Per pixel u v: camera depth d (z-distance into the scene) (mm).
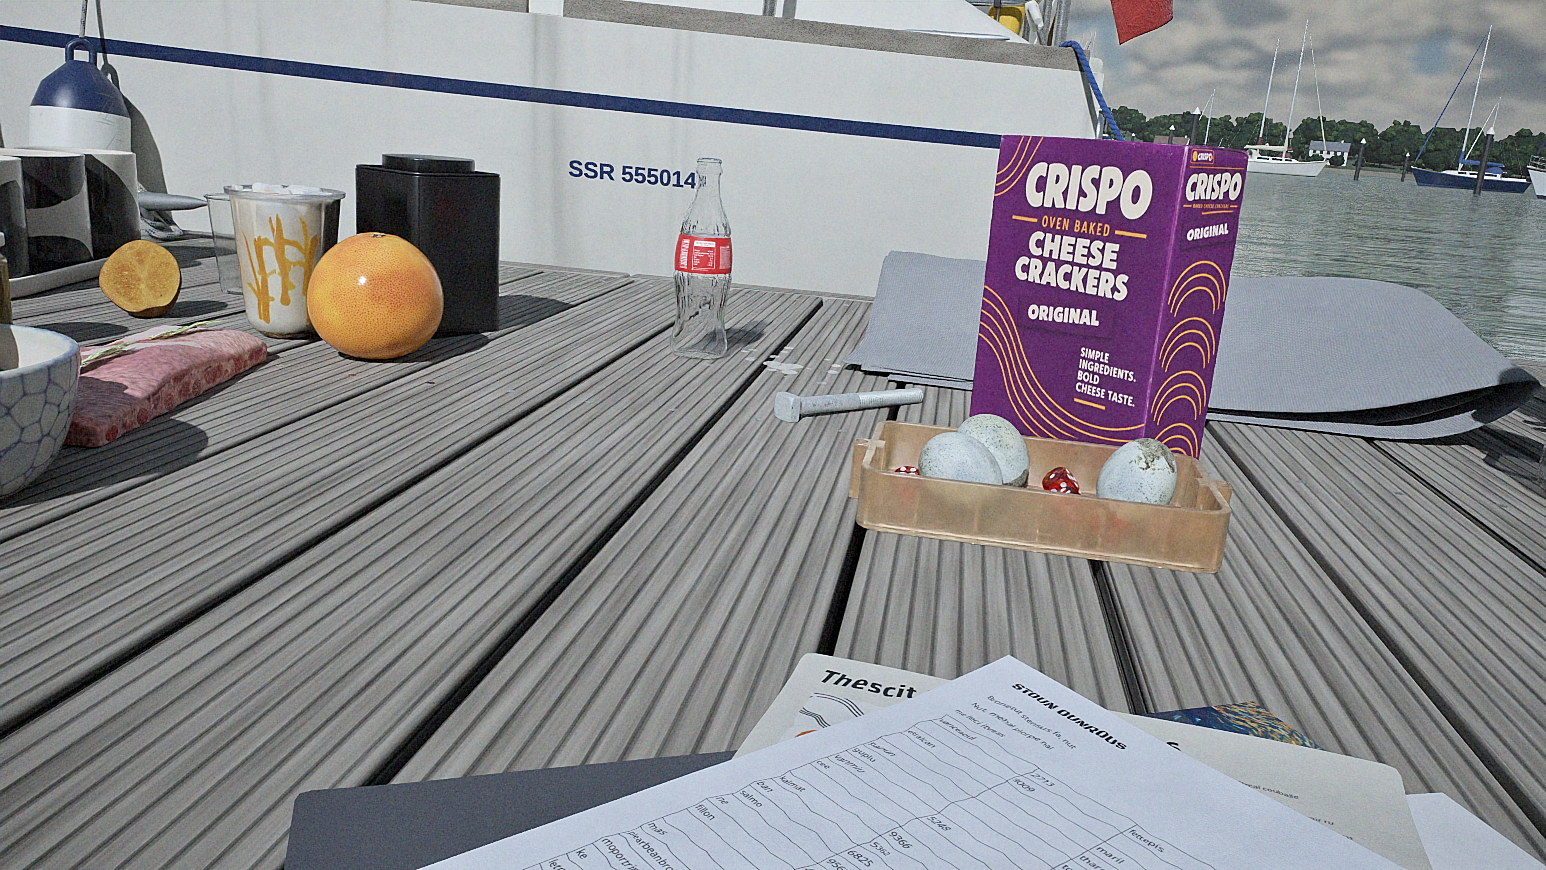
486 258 1056
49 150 1295
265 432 719
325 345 968
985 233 2109
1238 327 1051
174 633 442
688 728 402
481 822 339
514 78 1984
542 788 358
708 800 356
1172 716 435
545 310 1220
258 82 1992
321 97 1996
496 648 460
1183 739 412
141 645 437
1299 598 566
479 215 1039
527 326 1118
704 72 1986
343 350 905
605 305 1277
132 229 1288
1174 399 735
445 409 792
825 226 2080
